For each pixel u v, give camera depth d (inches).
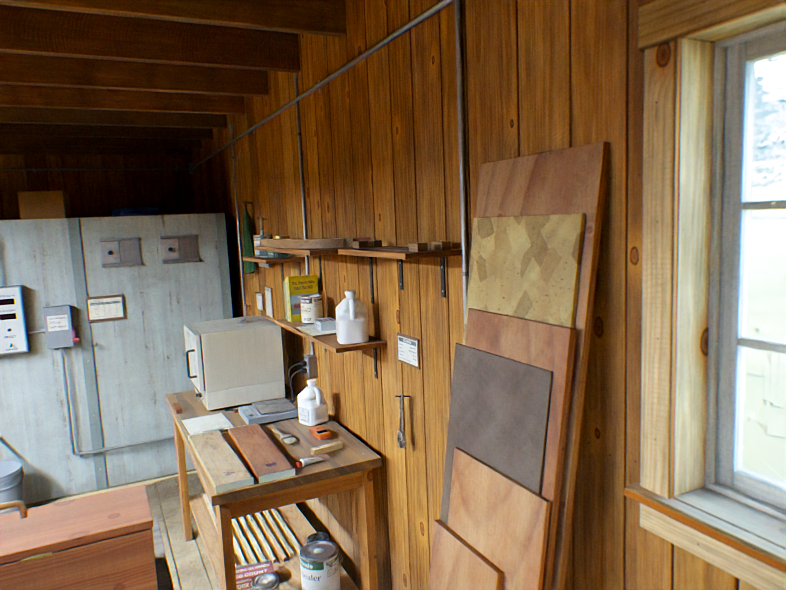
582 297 52.06
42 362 163.31
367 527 98.70
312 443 104.63
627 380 51.72
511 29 61.01
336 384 117.82
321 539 113.89
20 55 118.70
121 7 83.23
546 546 53.00
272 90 137.86
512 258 60.18
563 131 55.78
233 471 91.44
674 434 47.73
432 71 75.27
